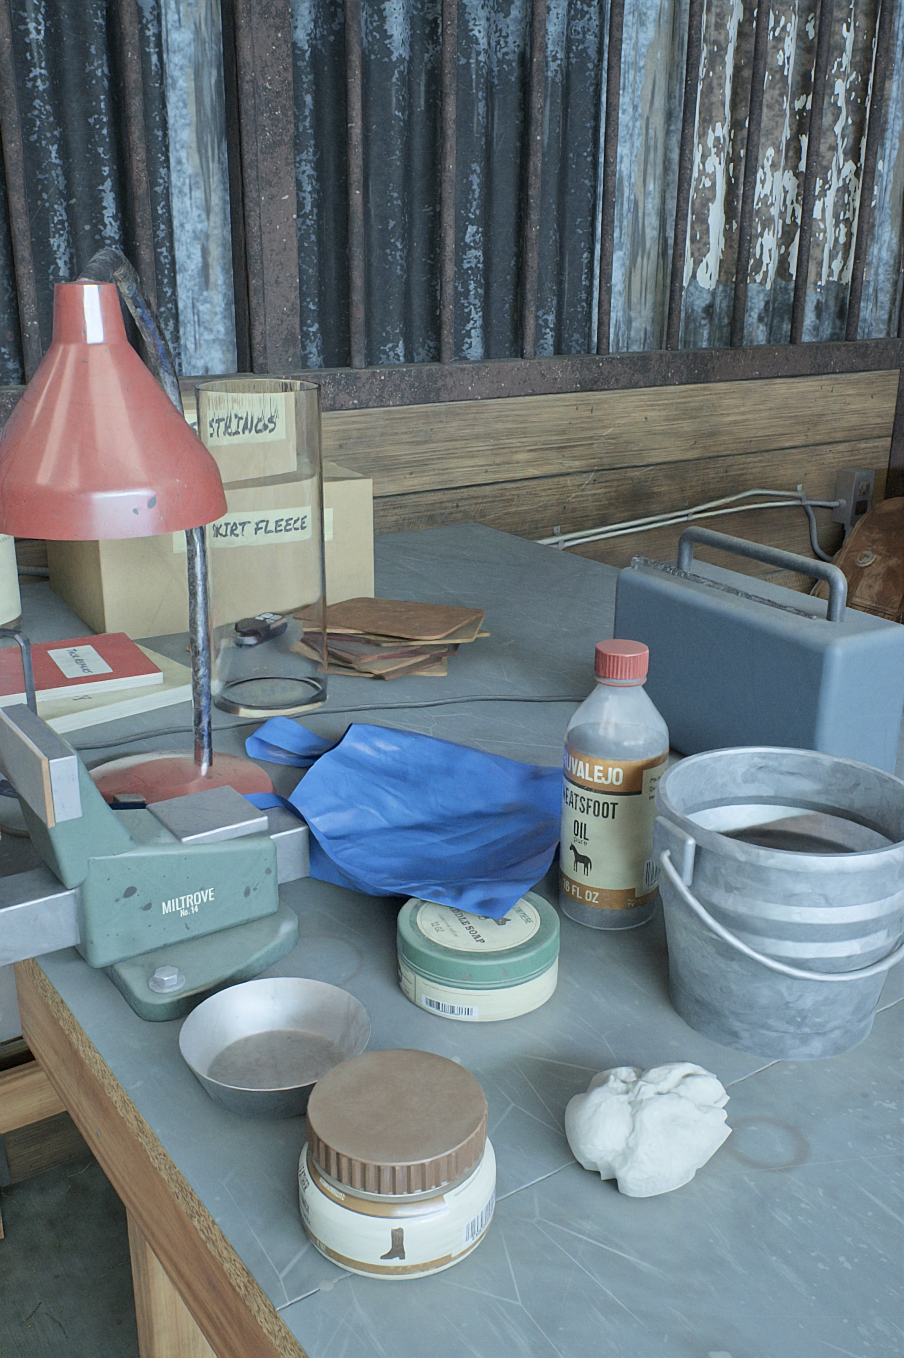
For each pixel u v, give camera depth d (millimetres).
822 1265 578
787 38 2287
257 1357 632
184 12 1696
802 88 2353
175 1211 705
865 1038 742
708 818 808
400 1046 730
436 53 1906
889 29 2344
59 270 1685
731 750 798
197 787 990
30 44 1593
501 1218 603
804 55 2335
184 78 1722
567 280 2178
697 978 731
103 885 755
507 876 860
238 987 734
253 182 1744
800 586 2623
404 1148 555
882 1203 615
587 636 1479
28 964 831
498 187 2048
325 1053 720
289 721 1154
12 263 1655
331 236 1911
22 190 1580
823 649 961
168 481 677
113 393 674
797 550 2586
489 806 1027
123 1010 761
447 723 1212
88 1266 1805
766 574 2569
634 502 2293
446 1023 752
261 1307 566
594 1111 618
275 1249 584
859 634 974
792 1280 569
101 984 787
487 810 1023
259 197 1757
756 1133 662
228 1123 666
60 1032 856
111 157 1683
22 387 1651
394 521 2012
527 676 1343
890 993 786
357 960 816
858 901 677
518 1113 675
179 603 1465
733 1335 540
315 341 1925
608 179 2085
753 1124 669
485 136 1993
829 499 2598
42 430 667
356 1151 553
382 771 1042
